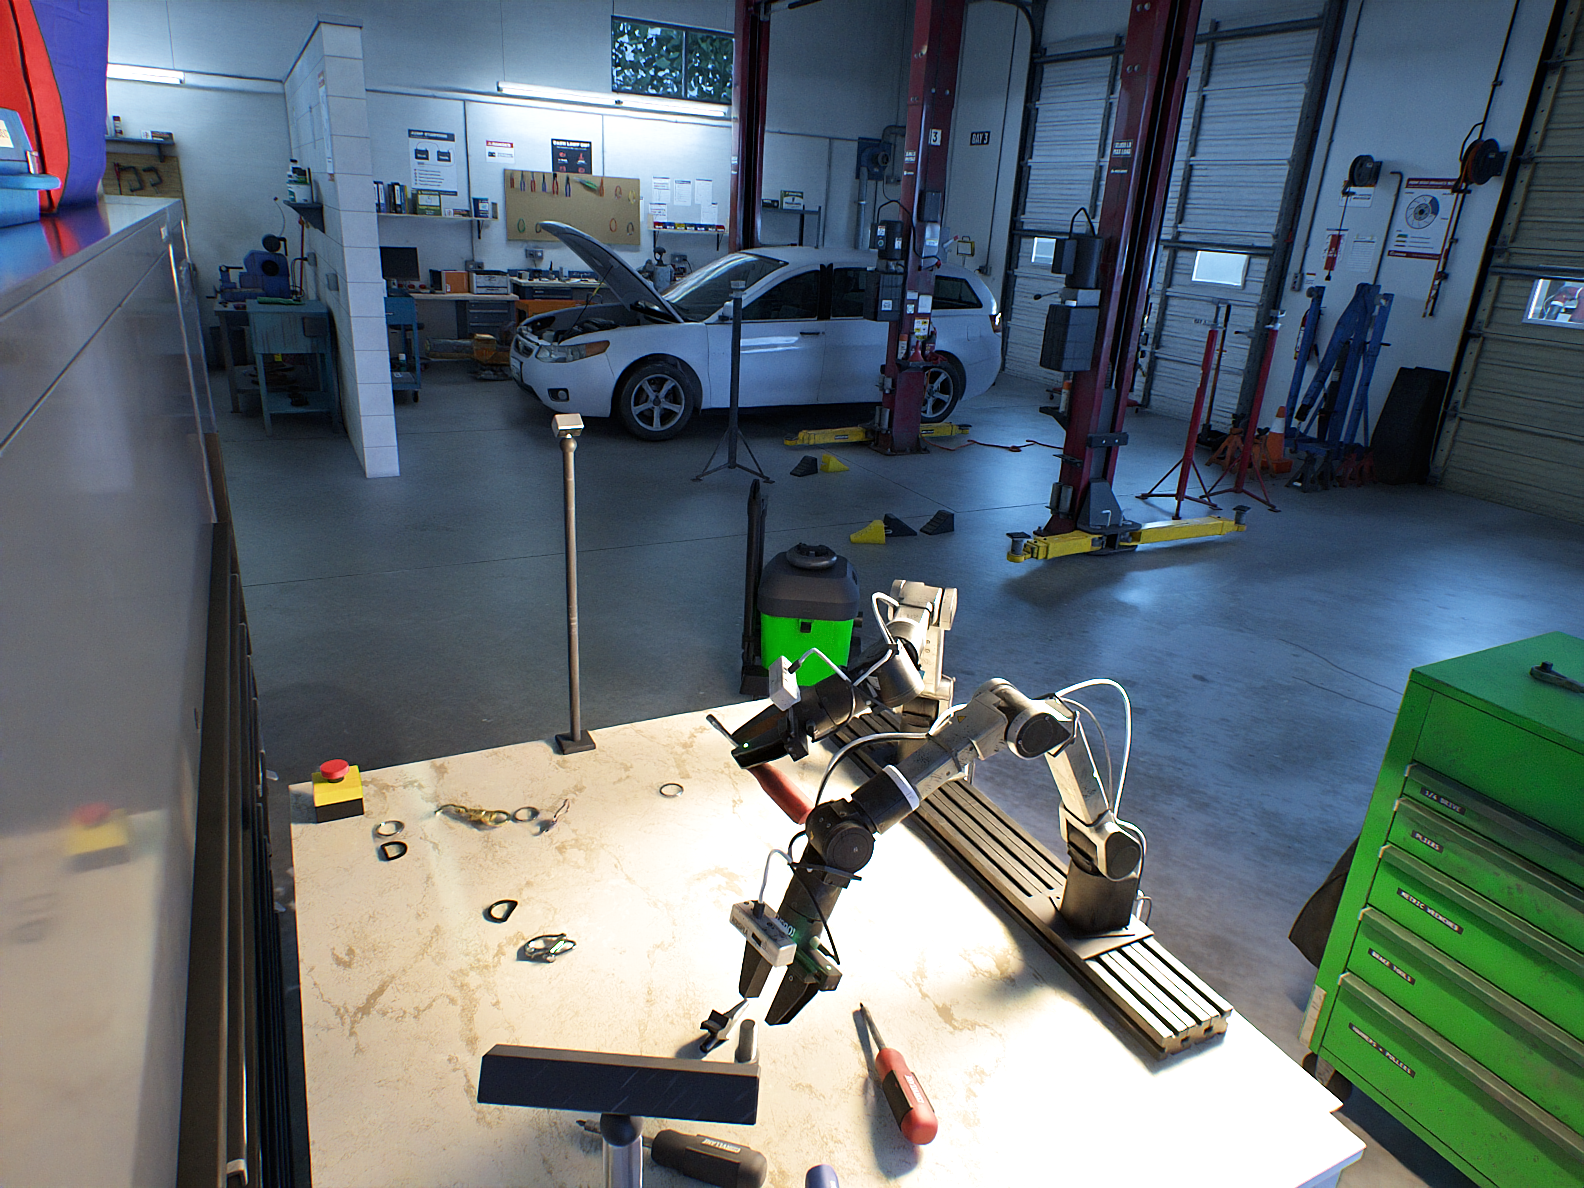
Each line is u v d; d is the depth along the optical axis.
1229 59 9.241
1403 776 1.919
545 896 1.418
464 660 4.037
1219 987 2.545
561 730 3.559
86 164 1.603
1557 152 7.002
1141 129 5.178
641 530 5.751
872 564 5.440
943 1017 1.249
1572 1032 1.708
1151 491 7.062
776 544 5.662
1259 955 2.668
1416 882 1.922
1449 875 1.872
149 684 0.943
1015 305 12.217
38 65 1.325
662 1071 0.601
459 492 6.243
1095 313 5.495
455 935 1.333
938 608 1.426
